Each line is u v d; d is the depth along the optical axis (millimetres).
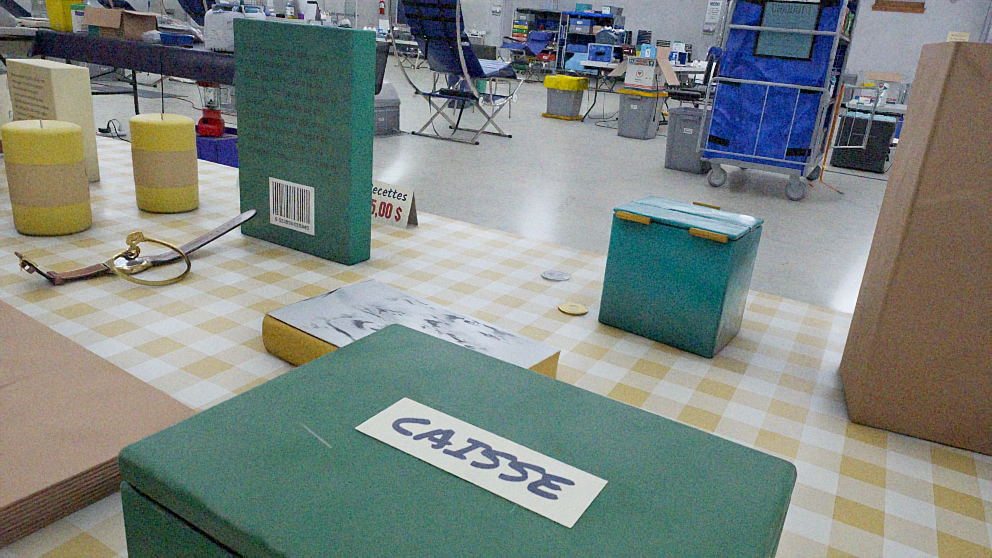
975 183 390
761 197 5050
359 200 647
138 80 8830
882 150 6654
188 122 759
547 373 450
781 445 420
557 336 545
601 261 743
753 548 214
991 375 416
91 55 4140
